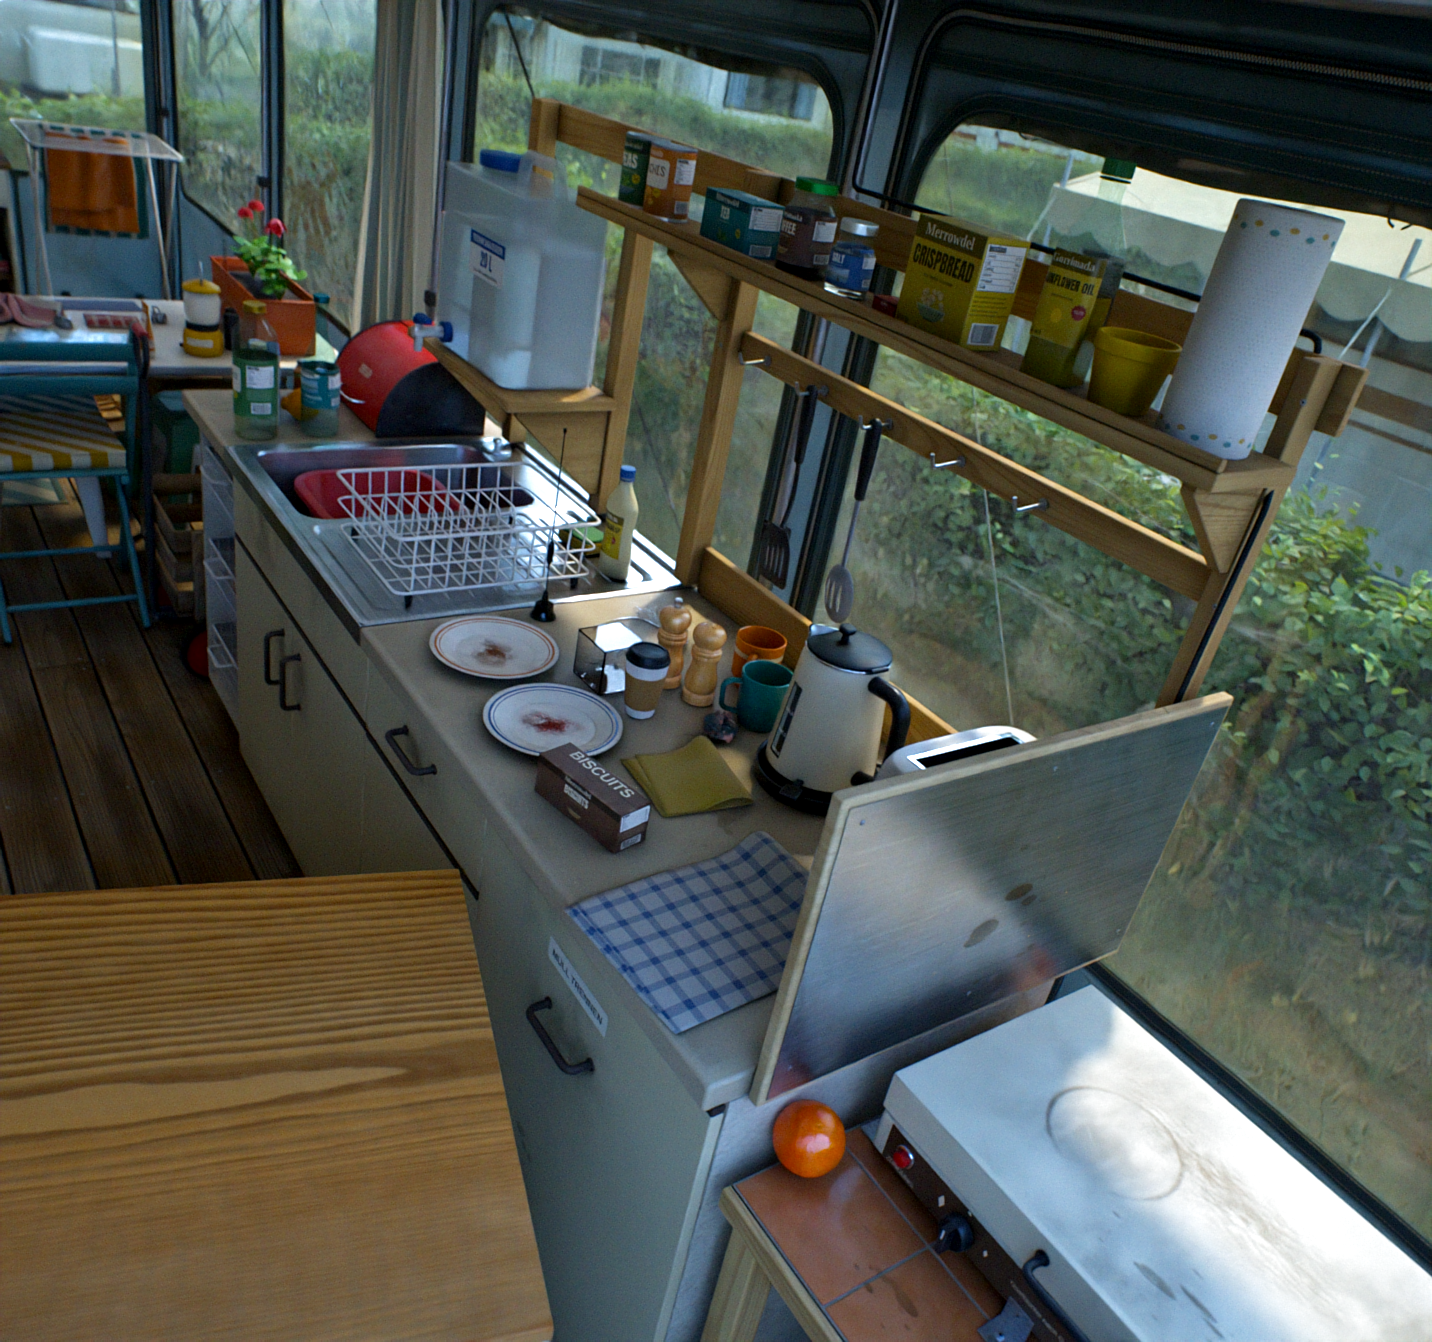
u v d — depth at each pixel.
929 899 1.168
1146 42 1.367
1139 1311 1.032
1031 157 19.192
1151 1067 1.301
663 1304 1.341
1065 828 1.255
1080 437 4.091
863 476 1.700
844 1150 1.234
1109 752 1.224
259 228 8.446
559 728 1.665
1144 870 1.428
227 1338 0.929
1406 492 5.835
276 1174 1.062
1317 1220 1.155
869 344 1.814
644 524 5.952
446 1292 0.994
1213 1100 1.274
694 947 1.318
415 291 3.083
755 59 1.965
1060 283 1.270
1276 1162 1.212
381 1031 1.226
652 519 5.893
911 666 5.109
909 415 1.651
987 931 1.274
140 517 3.939
